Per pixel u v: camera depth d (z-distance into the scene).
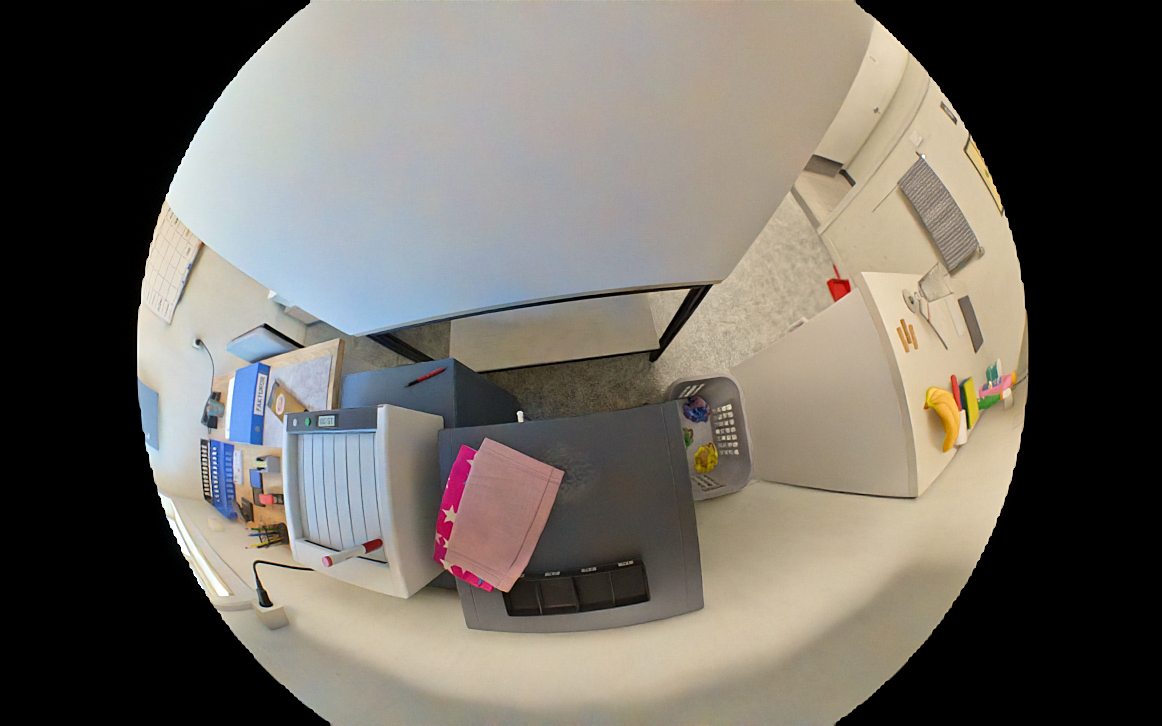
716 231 0.438
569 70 0.179
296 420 0.389
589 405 1.303
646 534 0.381
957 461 0.269
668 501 0.396
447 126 0.213
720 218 0.405
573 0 0.108
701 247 0.484
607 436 0.434
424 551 0.390
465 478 0.409
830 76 0.131
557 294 0.603
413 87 0.158
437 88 0.168
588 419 0.444
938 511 0.200
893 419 0.414
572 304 1.216
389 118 0.180
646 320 1.180
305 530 0.343
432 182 0.278
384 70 0.129
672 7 0.111
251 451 0.541
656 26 0.133
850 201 1.207
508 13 0.113
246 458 0.531
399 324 0.620
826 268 1.530
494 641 0.307
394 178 0.254
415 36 0.109
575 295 0.629
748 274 1.511
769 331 1.388
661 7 0.112
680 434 0.430
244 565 0.225
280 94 0.081
